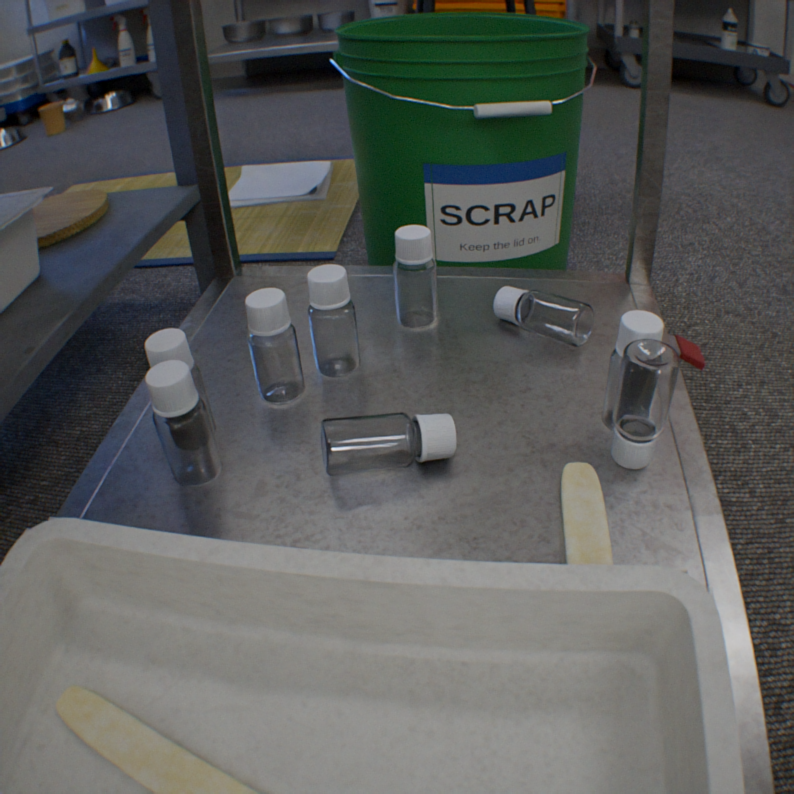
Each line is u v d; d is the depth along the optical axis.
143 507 0.454
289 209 1.365
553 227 0.860
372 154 0.820
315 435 0.510
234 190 1.474
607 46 2.580
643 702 0.301
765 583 0.559
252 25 2.537
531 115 0.737
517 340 0.599
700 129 1.851
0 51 2.926
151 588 0.348
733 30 2.118
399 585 0.308
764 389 0.801
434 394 0.542
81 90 3.060
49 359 0.619
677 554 0.392
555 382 0.546
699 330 0.922
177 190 0.937
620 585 0.293
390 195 0.836
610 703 0.303
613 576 0.298
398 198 0.829
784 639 0.504
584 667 0.323
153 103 2.626
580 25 0.808
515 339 0.600
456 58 0.683
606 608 0.301
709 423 0.756
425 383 0.555
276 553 0.323
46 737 0.290
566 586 0.296
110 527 0.339
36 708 0.304
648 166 0.596
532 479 0.458
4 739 0.276
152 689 0.322
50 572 0.341
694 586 0.287
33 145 2.326
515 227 0.825
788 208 1.320
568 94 0.753
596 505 0.423
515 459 0.476
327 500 0.454
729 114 2.054
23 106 2.680
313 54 2.863
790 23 1.986
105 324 1.038
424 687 0.322
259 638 0.351
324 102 2.227
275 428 0.519
